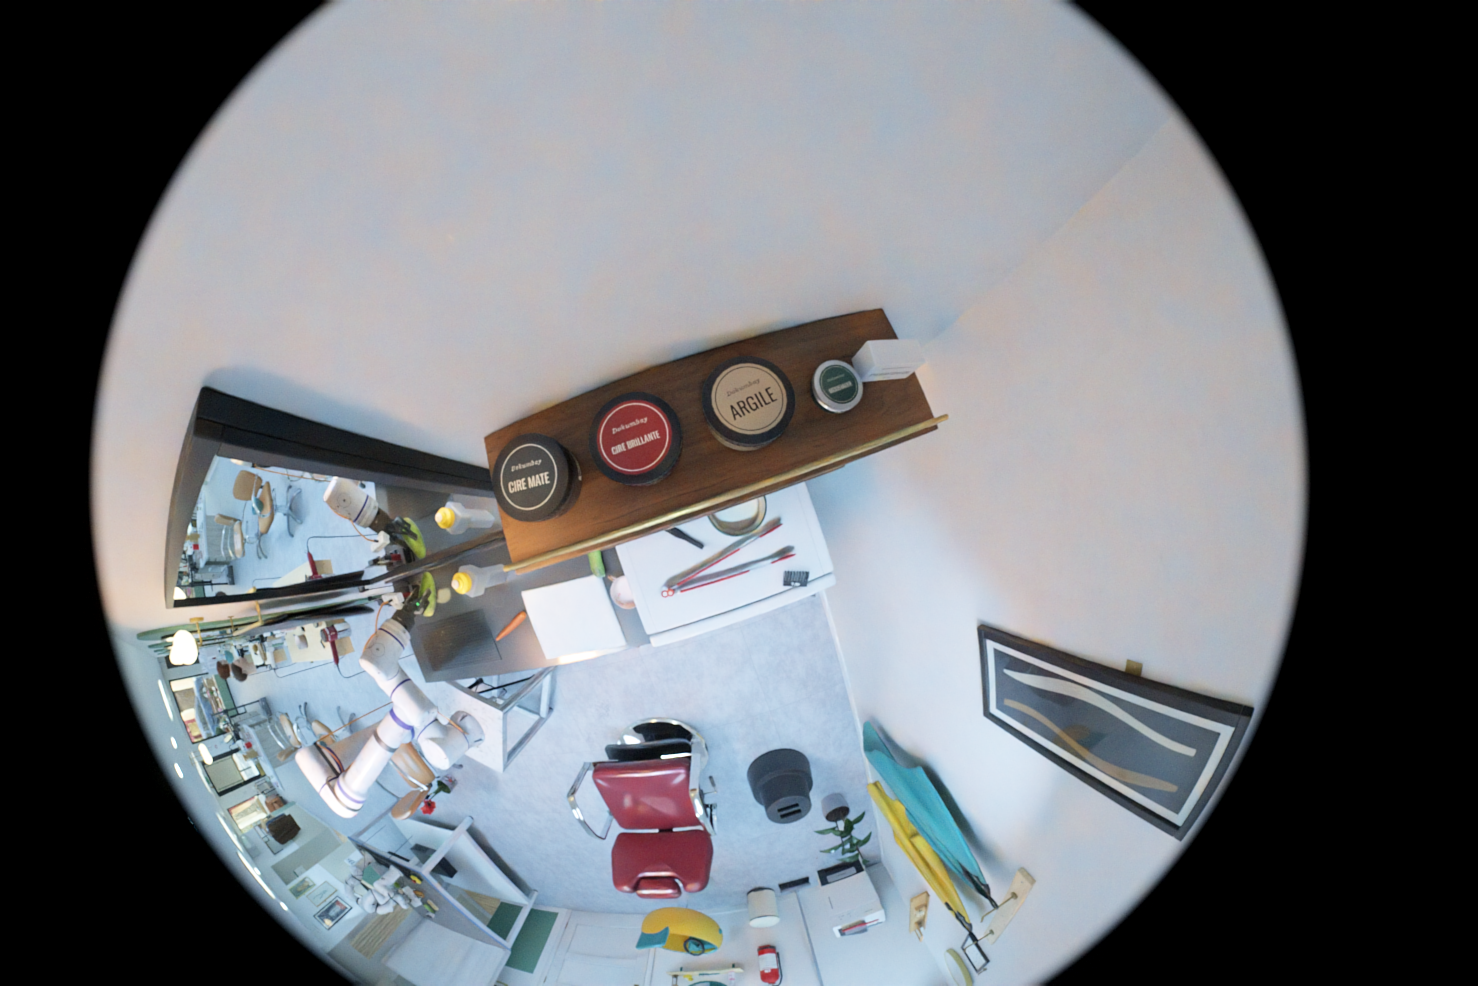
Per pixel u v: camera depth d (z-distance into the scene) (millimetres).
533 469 273
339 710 1786
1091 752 182
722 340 317
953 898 361
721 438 289
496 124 66
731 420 273
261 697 1744
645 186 126
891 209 169
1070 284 194
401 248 95
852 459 310
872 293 292
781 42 55
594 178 111
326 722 1759
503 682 1836
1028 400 331
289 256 52
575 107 72
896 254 227
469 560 1048
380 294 110
